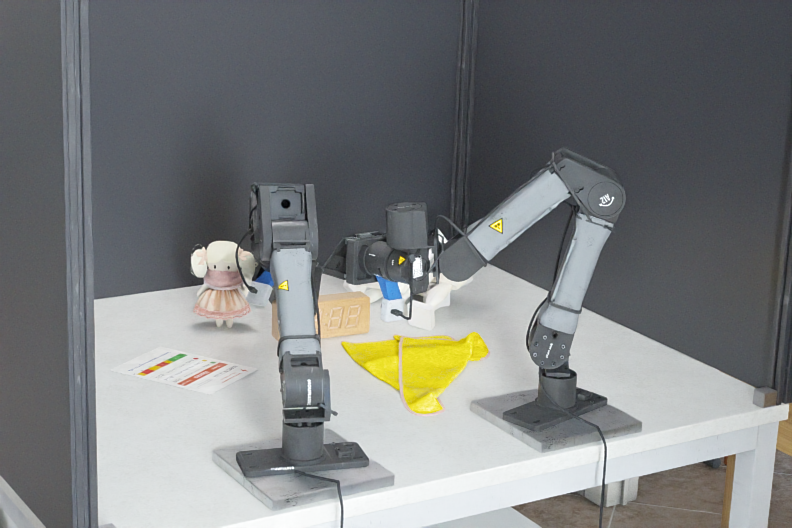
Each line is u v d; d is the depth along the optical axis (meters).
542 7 3.260
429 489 2.431
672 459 2.694
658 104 2.993
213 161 3.256
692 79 2.906
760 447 2.796
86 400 2.106
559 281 2.589
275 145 3.319
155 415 2.640
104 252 3.185
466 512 2.493
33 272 2.151
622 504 4.274
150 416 2.635
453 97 3.513
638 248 3.091
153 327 3.054
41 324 2.148
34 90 2.062
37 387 2.194
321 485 2.359
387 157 3.466
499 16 3.390
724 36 2.822
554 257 3.325
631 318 3.134
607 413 2.668
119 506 2.310
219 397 2.725
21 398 2.261
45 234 2.091
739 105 2.811
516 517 3.241
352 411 2.687
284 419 2.399
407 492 2.411
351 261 2.645
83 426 2.115
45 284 2.115
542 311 2.611
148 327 3.053
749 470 2.813
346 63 3.355
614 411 2.678
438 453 2.532
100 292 3.203
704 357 2.967
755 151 2.791
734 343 2.893
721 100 2.848
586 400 2.693
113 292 3.217
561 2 3.205
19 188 2.160
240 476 2.390
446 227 3.592
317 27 3.298
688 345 3.001
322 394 2.397
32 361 2.199
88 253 2.048
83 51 1.976
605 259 3.182
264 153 3.311
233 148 3.272
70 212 2.022
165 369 2.840
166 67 3.151
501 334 3.086
